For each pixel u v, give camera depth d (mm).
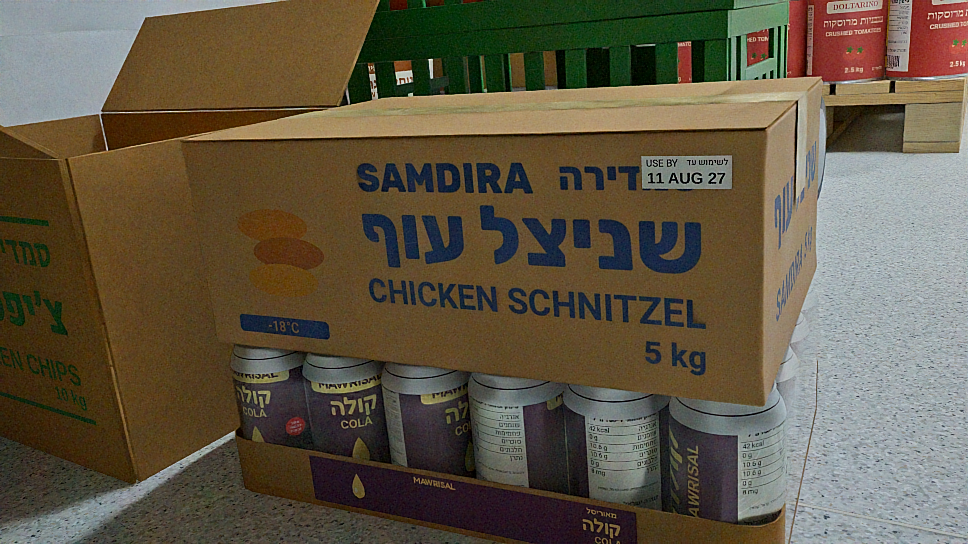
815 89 583
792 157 497
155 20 1061
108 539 598
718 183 424
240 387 617
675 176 432
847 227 1219
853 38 1704
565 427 523
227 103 913
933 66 1650
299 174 543
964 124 1995
